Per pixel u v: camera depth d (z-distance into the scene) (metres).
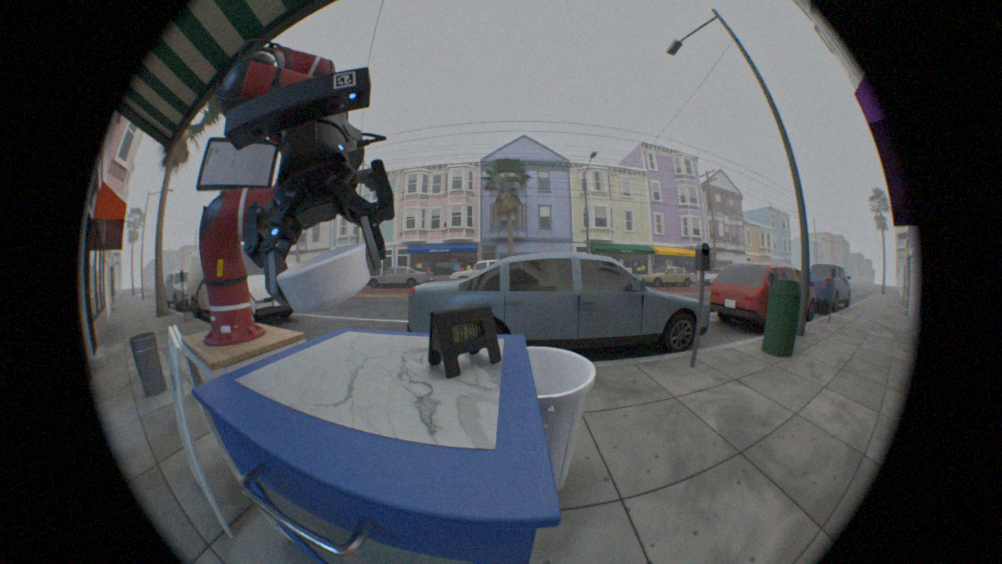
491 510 0.095
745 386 1.404
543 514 0.091
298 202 0.144
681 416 1.335
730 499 0.475
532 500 0.102
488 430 0.175
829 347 1.146
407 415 0.189
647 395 1.754
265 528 0.310
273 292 0.114
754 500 0.369
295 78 0.148
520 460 0.139
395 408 0.198
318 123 0.155
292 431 0.129
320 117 0.126
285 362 0.254
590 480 0.957
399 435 0.159
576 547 0.554
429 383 0.257
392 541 0.112
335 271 0.119
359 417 0.173
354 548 0.077
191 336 0.284
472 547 0.108
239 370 0.192
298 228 0.158
